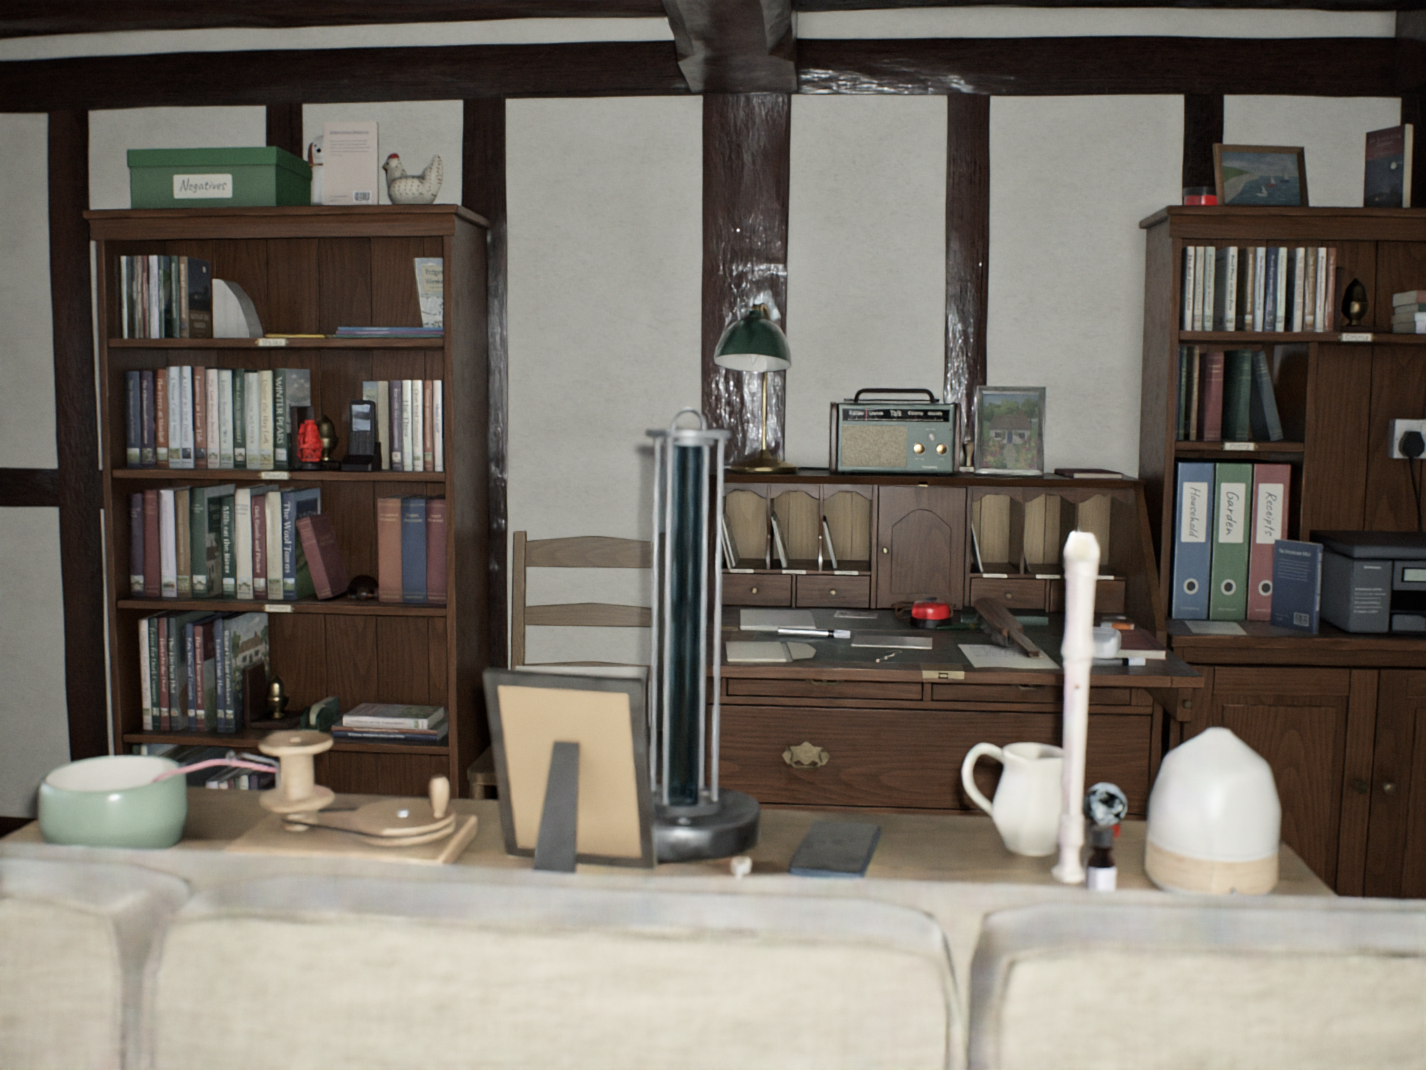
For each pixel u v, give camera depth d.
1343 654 2.712
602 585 3.302
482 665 3.261
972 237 3.134
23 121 3.320
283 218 2.952
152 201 3.004
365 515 3.313
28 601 3.445
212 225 2.974
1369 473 3.084
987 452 3.039
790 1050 0.844
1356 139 3.037
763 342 2.908
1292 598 2.774
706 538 1.413
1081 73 3.073
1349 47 3.012
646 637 3.305
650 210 3.201
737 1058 0.845
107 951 0.904
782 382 3.208
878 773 2.760
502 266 3.241
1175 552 2.894
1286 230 2.816
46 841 1.317
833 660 2.444
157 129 3.290
